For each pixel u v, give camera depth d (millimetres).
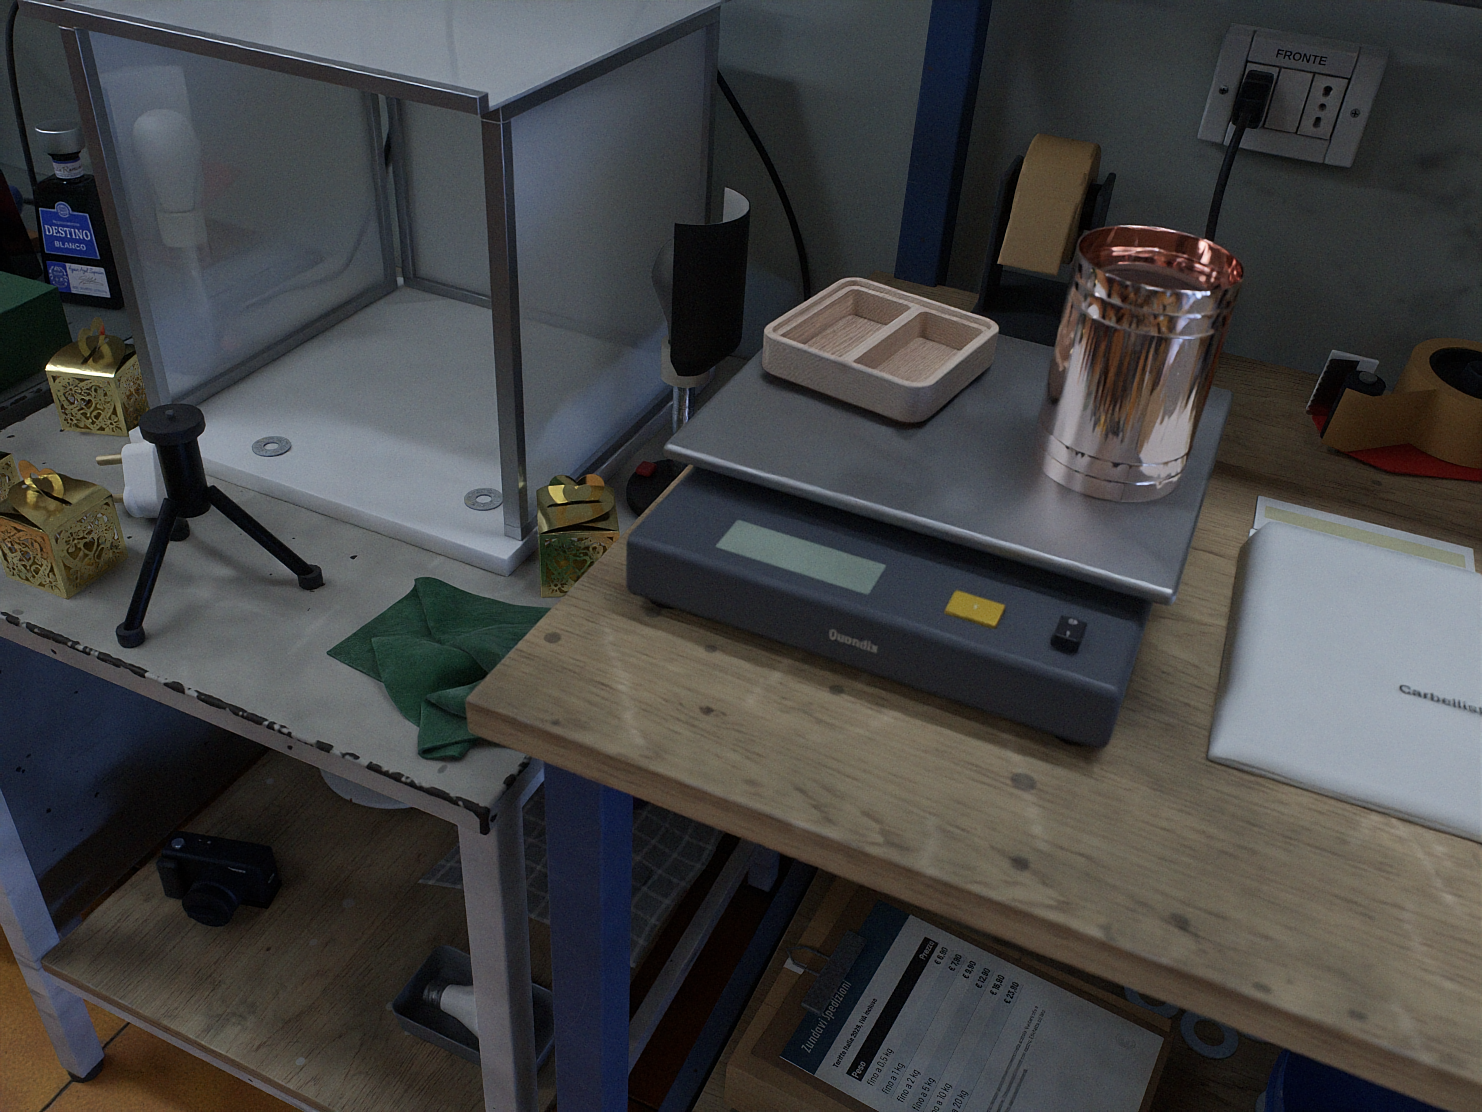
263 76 1118
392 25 937
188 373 1137
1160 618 770
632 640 722
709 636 729
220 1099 1430
